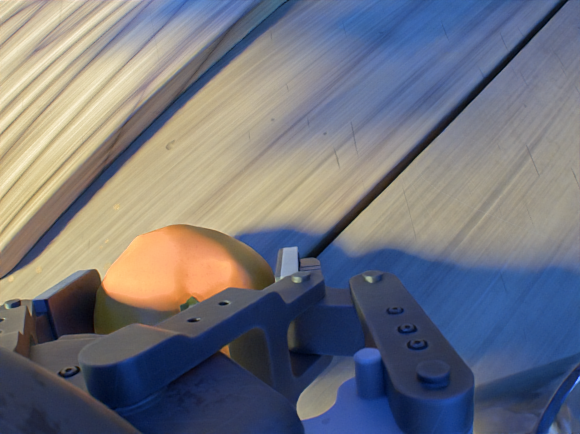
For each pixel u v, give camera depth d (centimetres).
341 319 10.7
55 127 21.3
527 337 16.6
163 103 22.7
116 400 6.2
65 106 21.9
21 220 19.1
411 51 23.6
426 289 17.9
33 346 9.0
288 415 6.1
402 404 5.9
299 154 21.3
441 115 21.6
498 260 18.1
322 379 16.8
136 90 21.8
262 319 9.0
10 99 22.7
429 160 20.5
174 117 23.0
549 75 22.2
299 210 20.0
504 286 17.6
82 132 20.9
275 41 24.8
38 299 12.5
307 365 10.7
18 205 19.5
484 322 17.1
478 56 23.1
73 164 20.1
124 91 21.8
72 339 9.3
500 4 24.9
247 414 6.0
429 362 6.3
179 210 20.6
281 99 22.9
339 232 20.9
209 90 23.6
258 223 19.9
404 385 6.0
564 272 17.6
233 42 24.4
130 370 6.2
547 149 20.2
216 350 7.8
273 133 22.0
